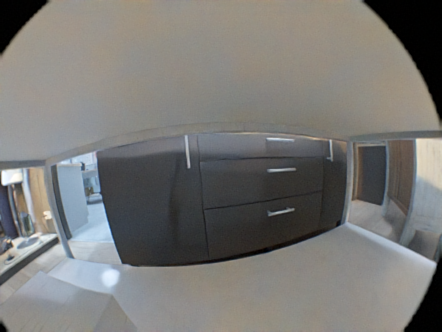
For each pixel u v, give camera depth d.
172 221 0.610
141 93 0.200
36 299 0.088
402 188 0.355
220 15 0.064
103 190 0.547
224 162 0.597
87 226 1.458
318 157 0.662
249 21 0.068
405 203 0.298
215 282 0.414
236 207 0.637
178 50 0.113
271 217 0.672
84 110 0.187
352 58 0.062
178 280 0.432
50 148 0.291
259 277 0.405
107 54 0.086
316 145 0.646
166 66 0.142
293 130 0.464
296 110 0.307
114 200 0.562
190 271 0.481
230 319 0.262
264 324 0.225
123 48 0.087
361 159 1.238
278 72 0.155
